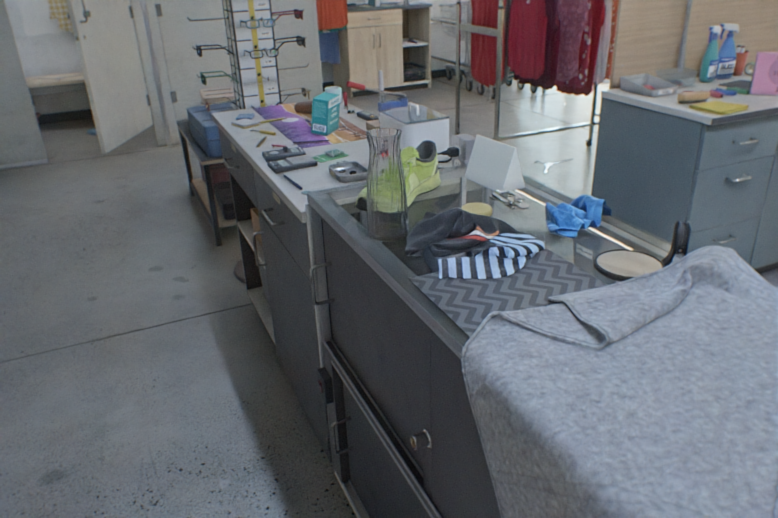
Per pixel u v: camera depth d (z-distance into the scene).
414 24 7.497
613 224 1.285
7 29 4.784
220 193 3.771
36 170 5.042
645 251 1.190
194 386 2.443
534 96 6.902
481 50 4.466
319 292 1.607
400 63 7.188
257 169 1.933
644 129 2.762
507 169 1.436
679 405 0.762
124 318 2.922
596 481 0.667
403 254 1.722
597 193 3.120
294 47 5.703
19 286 3.245
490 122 5.948
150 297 3.095
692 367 0.828
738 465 0.672
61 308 3.025
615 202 3.018
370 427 1.517
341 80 7.289
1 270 3.421
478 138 1.524
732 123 2.527
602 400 0.775
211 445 2.146
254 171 2.056
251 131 2.270
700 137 2.512
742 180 2.624
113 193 4.487
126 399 2.384
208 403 2.347
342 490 1.948
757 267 2.964
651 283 1.026
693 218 2.648
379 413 1.409
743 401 0.765
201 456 2.100
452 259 1.138
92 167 5.066
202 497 1.941
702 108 2.537
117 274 3.332
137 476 2.028
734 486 0.647
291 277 1.873
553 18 3.708
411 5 6.983
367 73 7.073
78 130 6.185
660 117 2.668
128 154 5.369
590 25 3.851
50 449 2.153
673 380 0.805
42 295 3.149
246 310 2.952
